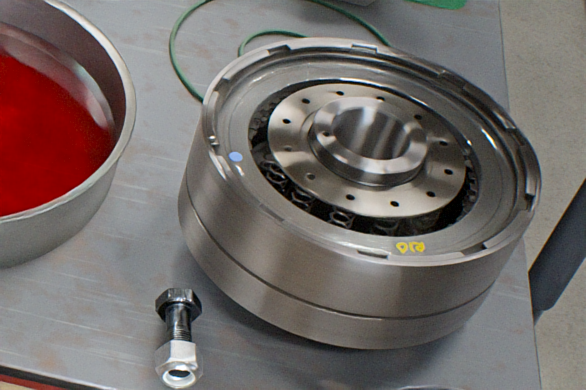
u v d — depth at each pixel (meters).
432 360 0.683
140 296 0.695
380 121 0.677
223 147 0.663
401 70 0.723
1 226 0.663
